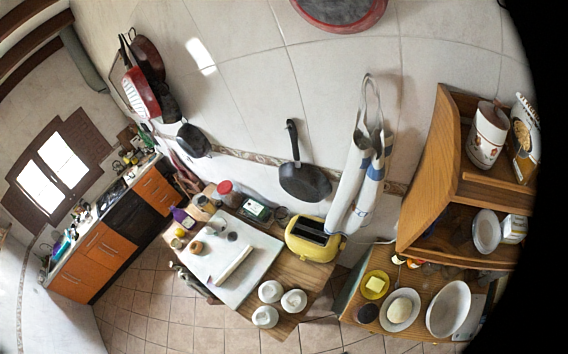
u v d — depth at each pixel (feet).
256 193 3.543
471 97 0.313
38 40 2.735
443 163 0.450
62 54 4.593
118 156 7.404
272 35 1.143
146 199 6.765
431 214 0.469
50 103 4.715
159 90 2.401
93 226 5.114
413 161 0.944
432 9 0.281
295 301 1.711
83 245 4.766
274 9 0.970
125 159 7.116
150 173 6.727
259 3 0.992
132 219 6.293
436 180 0.507
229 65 1.640
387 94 0.855
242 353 2.522
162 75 2.487
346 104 1.146
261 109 1.812
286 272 2.344
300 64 1.183
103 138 6.526
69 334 1.926
